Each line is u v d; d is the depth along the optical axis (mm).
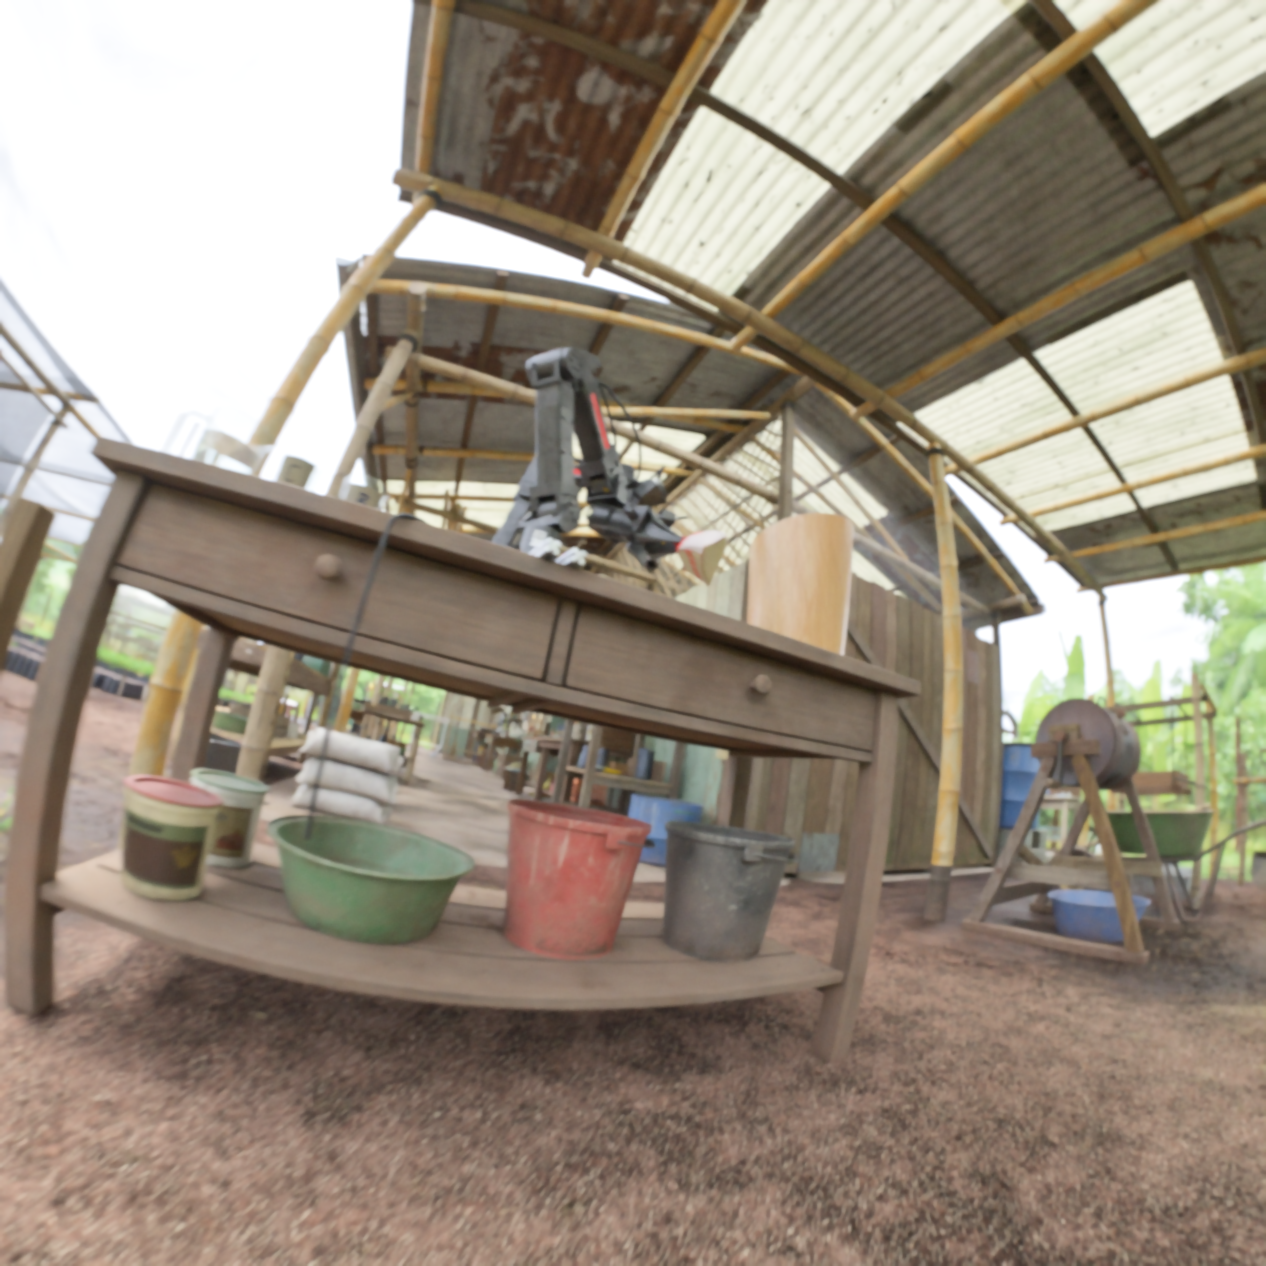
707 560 826
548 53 1089
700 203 1705
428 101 1195
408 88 1205
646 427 4190
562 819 761
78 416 2258
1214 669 10885
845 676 882
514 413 3824
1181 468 1984
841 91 1065
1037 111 839
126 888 442
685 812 2816
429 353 2959
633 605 704
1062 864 1911
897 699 938
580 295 2655
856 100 1082
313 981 465
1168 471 2074
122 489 456
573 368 761
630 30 982
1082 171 952
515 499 1225
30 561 637
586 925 749
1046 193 1110
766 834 1053
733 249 1921
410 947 640
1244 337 1102
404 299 2424
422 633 620
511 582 690
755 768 2883
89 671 437
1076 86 683
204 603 505
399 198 1728
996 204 1261
